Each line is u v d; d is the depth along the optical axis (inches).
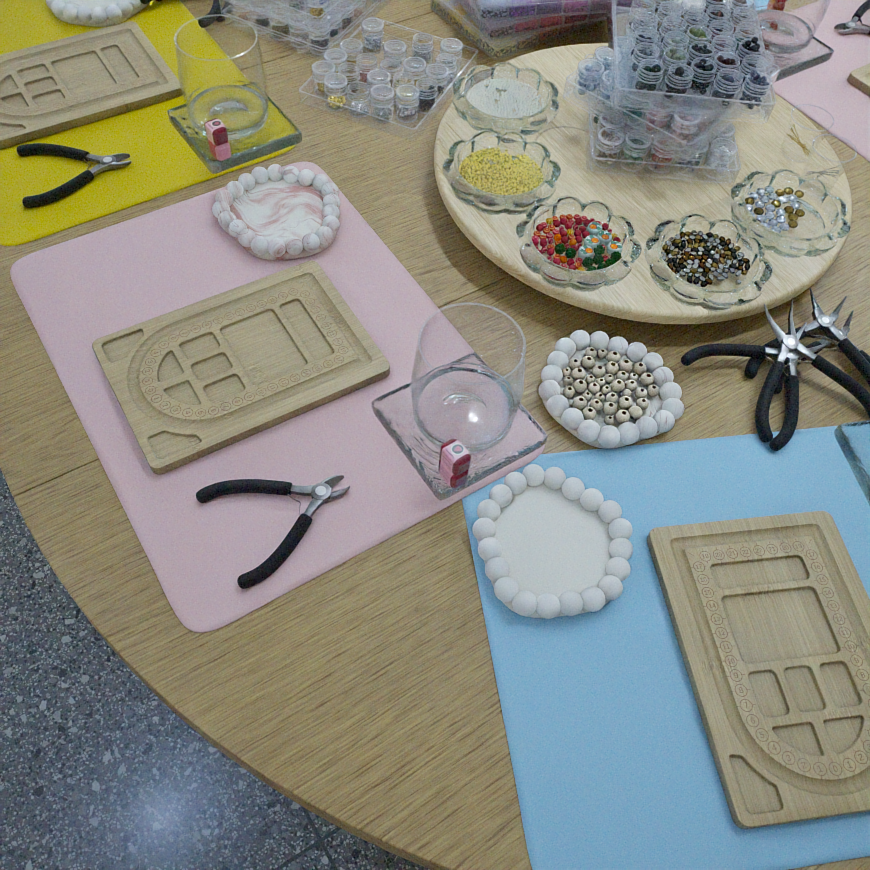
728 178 31.48
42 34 36.79
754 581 23.44
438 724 21.14
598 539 23.93
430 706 21.38
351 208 31.54
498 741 20.98
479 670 21.96
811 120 36.16
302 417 26.11
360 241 30.58
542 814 20.04
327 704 21.28
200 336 27.30
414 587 23.17
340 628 22.41
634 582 23.54
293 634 22.25
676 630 22.58
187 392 26.08
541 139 32.22
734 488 25.45
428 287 29.53
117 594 22.63
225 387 26.26
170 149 32.91
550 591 22.96
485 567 23.01
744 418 27.00
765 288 28.33
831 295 30.30
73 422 25.64
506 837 19.76
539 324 28.82
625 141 31.85
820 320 28.82
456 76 36.66
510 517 24.19
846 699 21.69
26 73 34.72
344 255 30.14
